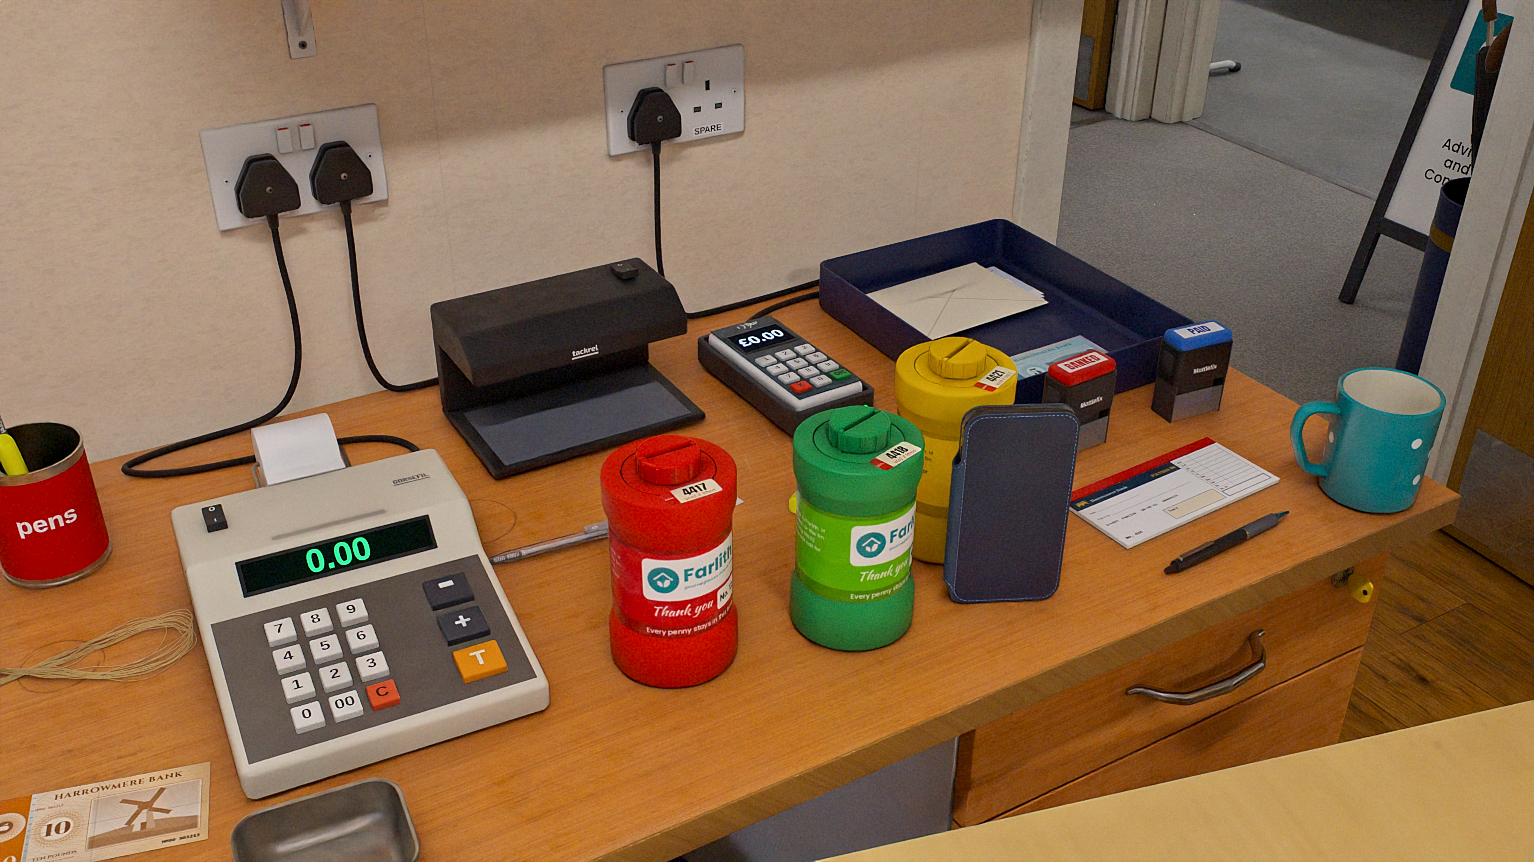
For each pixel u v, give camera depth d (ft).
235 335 4.224
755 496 3.985
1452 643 7.510
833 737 3.180
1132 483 4.029
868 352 4.704
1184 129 14.152
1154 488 4.009
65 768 3.082
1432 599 7.824
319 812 2.900
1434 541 8.284
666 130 4.530
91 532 3.634
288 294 4.163
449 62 4.183
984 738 3.610
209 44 3.829
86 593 3.595
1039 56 5.232
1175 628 3.578
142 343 4.095
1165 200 12.601
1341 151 13.666
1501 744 3.319
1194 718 4.089
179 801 3.001
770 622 3.519
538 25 4.270
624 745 3.154
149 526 3.841
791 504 3.902
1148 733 3.999
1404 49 16.491
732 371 4.415
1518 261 7.483
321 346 4.376
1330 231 12.054
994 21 5.123
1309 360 10.127
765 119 4.820
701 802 3.013
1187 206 12.490
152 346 4.114
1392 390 3.992
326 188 4.060
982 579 3.546
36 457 3.693
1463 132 10.064
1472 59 9.985
